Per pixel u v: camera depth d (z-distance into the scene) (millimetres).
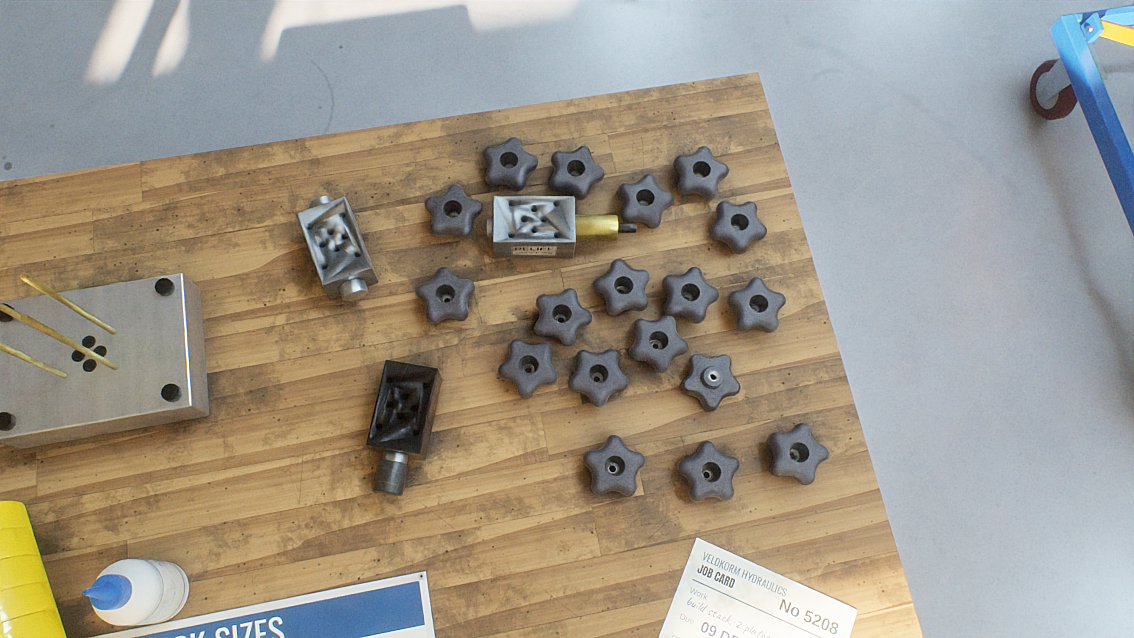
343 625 722
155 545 736
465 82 1860
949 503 1641
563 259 831
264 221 828
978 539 1624
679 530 760
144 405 726
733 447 785
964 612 1584
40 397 724
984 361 1729
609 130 874
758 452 784
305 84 1841
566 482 768
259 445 765
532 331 808
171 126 1797
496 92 1857
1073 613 1592
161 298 754
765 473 779
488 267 825
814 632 740
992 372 1723
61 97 1804
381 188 843
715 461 756
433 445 772
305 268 816
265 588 730
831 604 747
